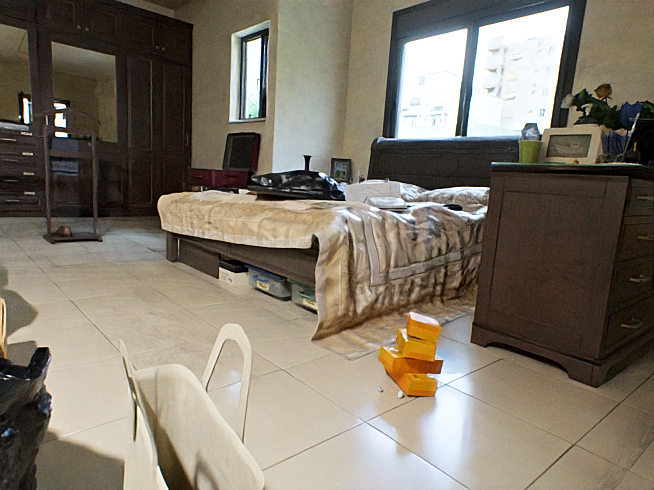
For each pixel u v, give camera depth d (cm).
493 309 183.8
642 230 165.9
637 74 288.5
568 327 162.9
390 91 439.6
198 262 292.9
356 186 251.1
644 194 159.9
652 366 181.1
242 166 494.7
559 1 325.8
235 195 262.0
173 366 76.4
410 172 404.4
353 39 474.3
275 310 219.0
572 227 160.0
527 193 171.3
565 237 161.9
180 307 214.7
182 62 575.5
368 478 101.5
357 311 195.7
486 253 184.7
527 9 342.7
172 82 575.2
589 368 157.8
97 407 123.7
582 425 131.6
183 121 593.0
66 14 487.1
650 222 171.7
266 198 240.0
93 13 503.4
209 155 566.9
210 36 546.6
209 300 228.7
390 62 436.9
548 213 165.9
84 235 374.5
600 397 150.2
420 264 225.8
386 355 145.0
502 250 180.0
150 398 75.1
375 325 206.0
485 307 186.4
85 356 155.1
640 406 146.1
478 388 149.8
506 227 178.2
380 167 431.8
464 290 261.3
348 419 125.1
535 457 114.2
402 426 123.5
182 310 210.2
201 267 289.9
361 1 463.0
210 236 253.8
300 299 241.2
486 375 160.5
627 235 154.7
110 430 113.6
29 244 344.9
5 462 71.6
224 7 517.4
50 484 94.3
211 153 562.5
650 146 172.3
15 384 67.6
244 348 60.1
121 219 531.1
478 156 354.8
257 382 143.3
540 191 167.1
